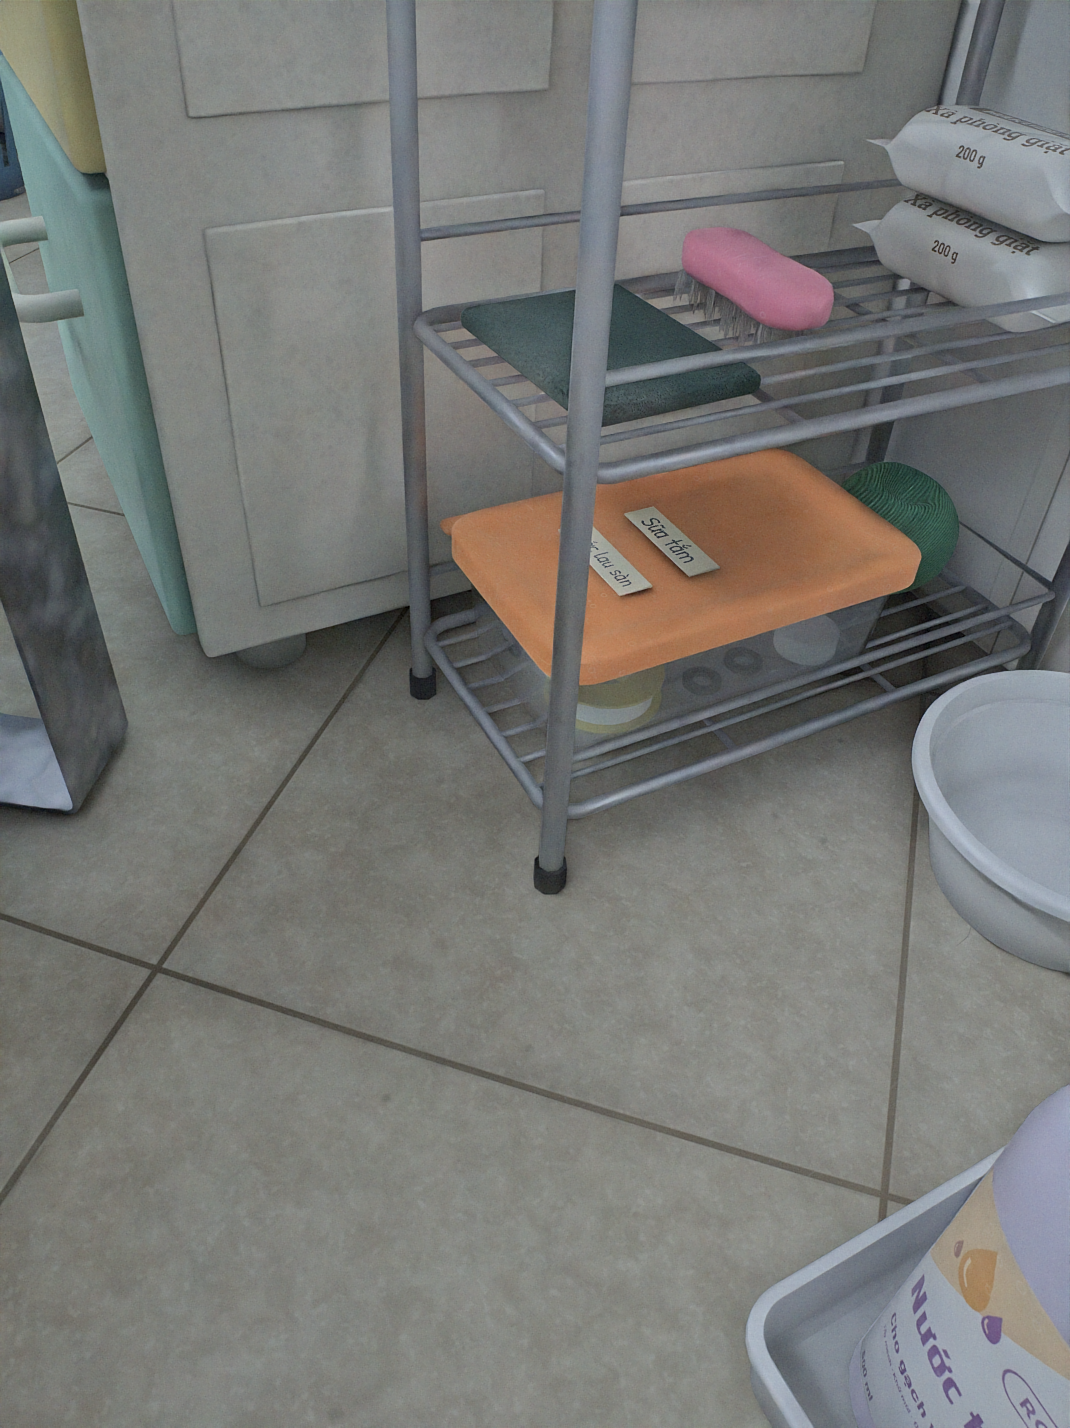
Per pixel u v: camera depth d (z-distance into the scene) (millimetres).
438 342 424
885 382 416
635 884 492
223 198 415
